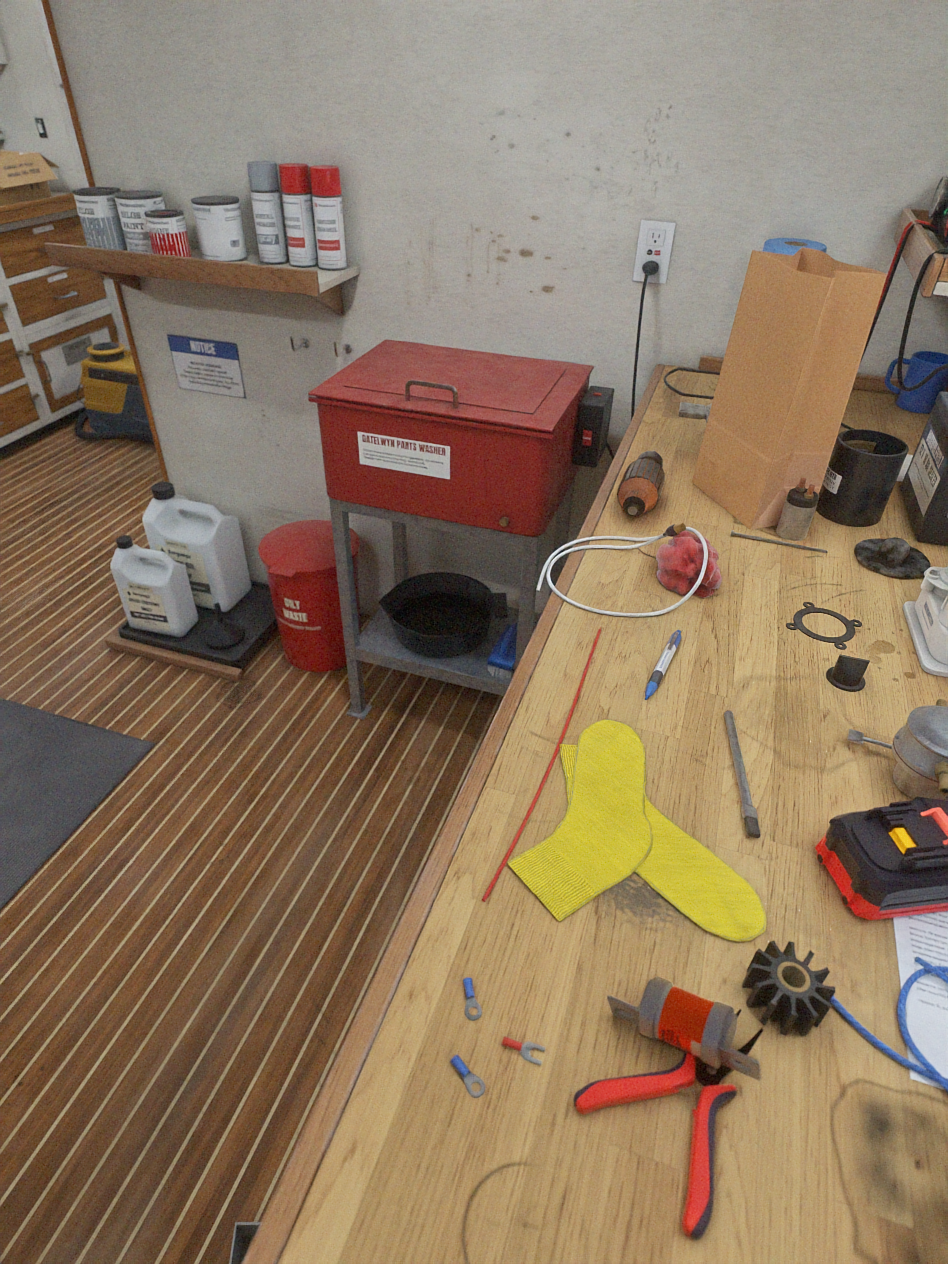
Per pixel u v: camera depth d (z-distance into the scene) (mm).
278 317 1917
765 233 1465
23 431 3320
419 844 1732
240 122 1670
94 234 1811
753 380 1036
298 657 2177
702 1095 491
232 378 2068
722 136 1399
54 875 1652
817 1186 461
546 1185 460
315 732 2008
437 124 1544
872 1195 458
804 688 823
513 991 554
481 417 1415
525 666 845
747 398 1055
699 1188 451
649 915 603
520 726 770
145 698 2101
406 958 573
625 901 614
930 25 1224
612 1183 461
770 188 1421
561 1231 442
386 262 1744
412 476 1542
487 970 566
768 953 562
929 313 1453
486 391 1515
